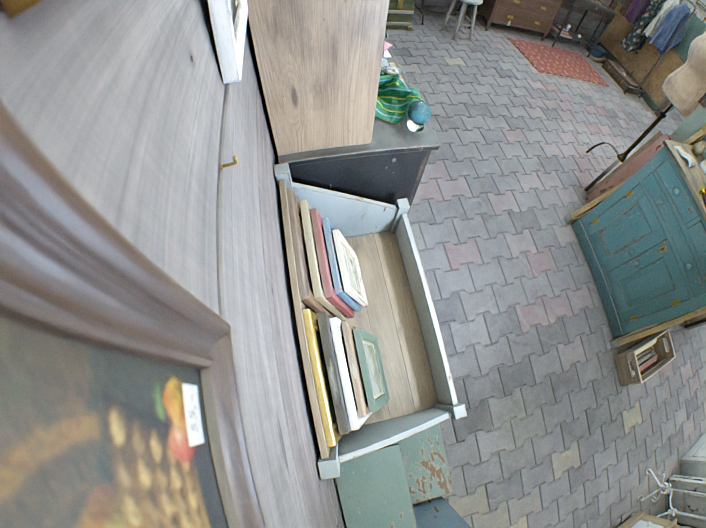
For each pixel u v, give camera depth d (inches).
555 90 90.98
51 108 2.48
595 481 43.99
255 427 9.47
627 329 52.04
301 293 28.23
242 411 8.65
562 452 47.30
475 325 57.05
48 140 2.52
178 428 3.92
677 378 52.07
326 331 28.56
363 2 18.91
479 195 68.64
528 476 45.62
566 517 41.33
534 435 49.03
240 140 15.45
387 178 41.90
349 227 46.56
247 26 20.68
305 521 12.10
